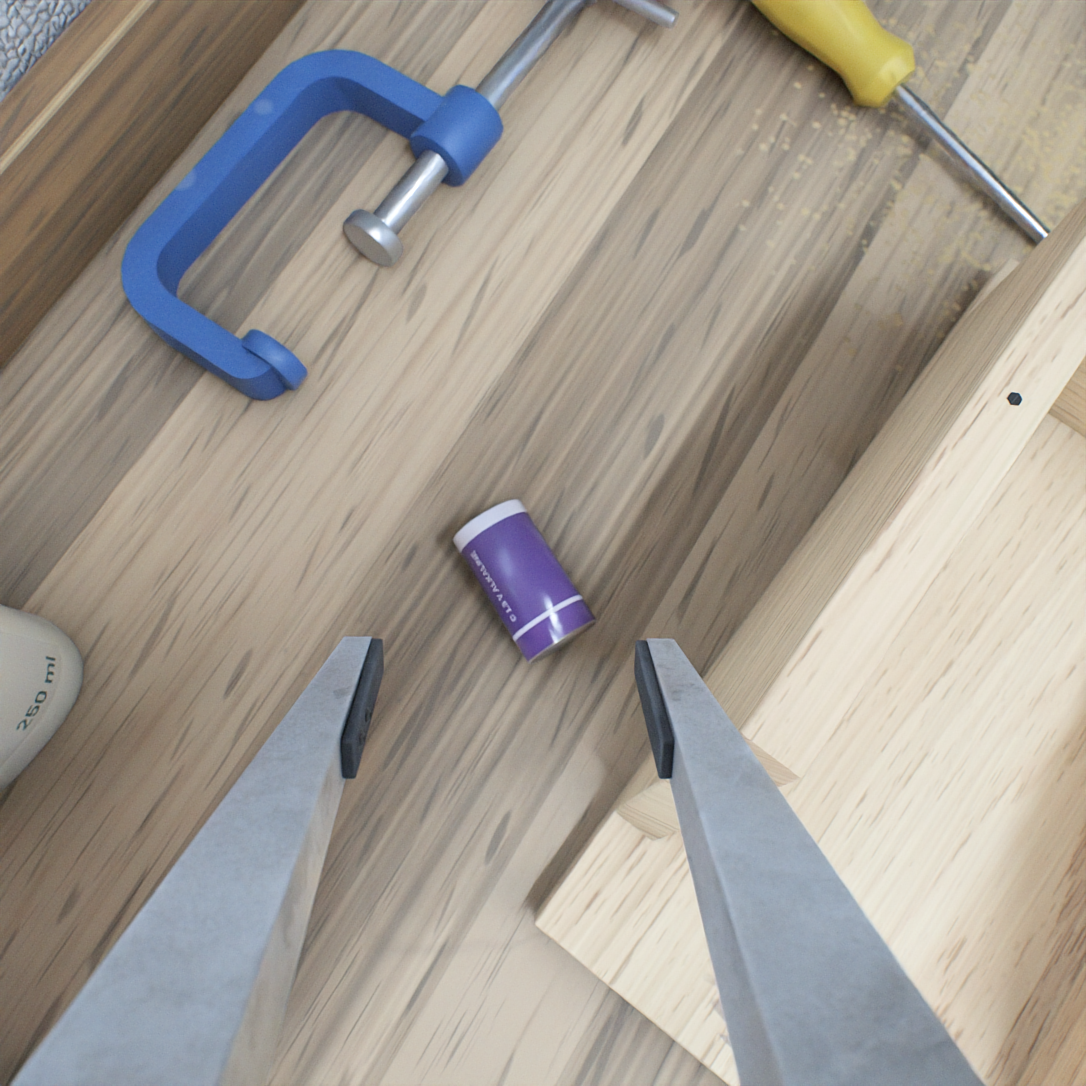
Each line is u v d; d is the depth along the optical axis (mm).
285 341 341
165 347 340
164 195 356
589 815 301
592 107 369
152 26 314
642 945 277
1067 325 210
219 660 311
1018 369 207
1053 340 209
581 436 334
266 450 331
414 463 330
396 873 295
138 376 337
